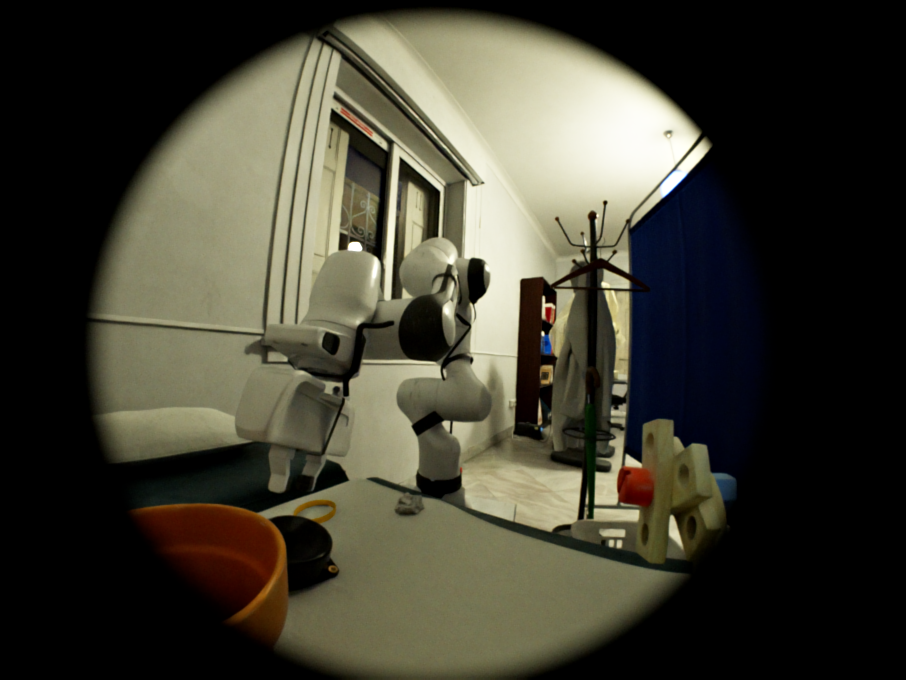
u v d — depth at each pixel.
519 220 3.900
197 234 0.950
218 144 0.970
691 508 0.180
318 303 0.370
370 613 0.256
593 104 2.133
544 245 5.091
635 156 2.693
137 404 0.816
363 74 1.535
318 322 0.353
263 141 1.115
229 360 1.067
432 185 2.471
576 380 1.424
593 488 1.290
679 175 2.130
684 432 1.104
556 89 2.043
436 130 1.989
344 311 0.368
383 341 0.430
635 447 1.513
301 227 1.275
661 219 1.309
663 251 1.307
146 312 0.835
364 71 1.494
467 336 0.810
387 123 1.895
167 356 0.893
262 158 1.121
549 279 5.438
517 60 1.819
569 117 2.324
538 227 4.564
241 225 1.078
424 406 0.752
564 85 1.990
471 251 2.719
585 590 0.288
